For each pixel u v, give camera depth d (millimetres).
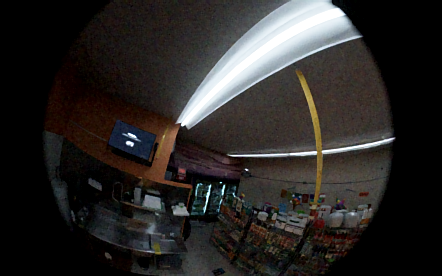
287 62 369
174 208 1567
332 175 1573
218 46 483
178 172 3234
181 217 1669
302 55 285
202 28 365
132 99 1325
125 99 1346
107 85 902
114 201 988
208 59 596
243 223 1742
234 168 4684
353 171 963
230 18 286
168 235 1296
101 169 977
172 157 3254
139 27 276
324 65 306
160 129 1782
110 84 888
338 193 1175
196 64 653
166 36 406
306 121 935
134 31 292
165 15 248
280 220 1182
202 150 3928
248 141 2175
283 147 2014
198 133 2433
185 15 272
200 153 3862
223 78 701
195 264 1071
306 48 245
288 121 1072
